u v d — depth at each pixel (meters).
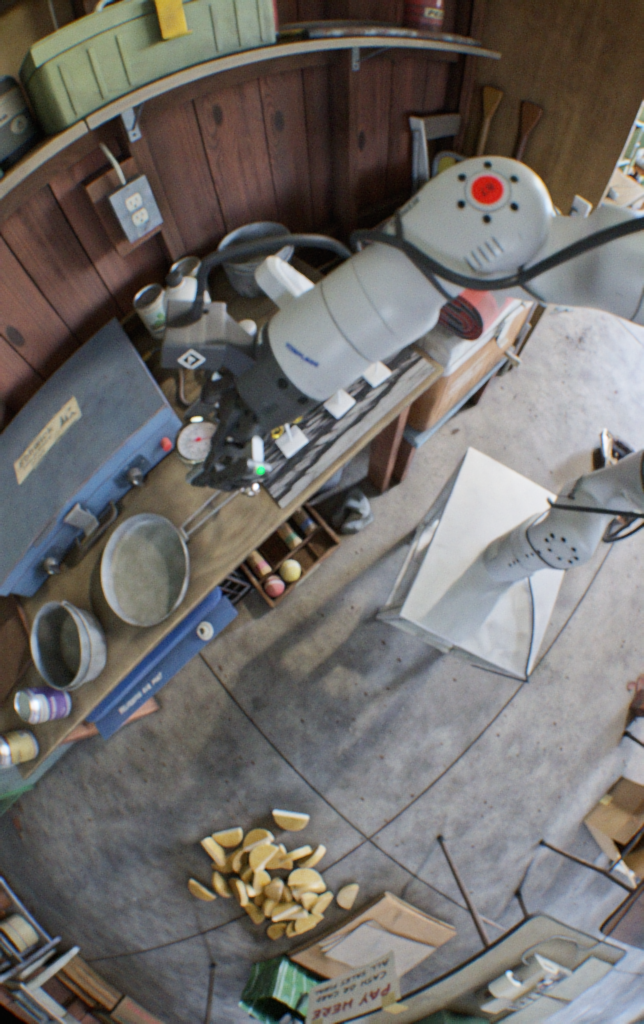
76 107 0.170
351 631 1.325
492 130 0.801
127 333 0.738
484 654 0.672
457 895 0.944
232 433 0.293
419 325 0.210
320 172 0.864
